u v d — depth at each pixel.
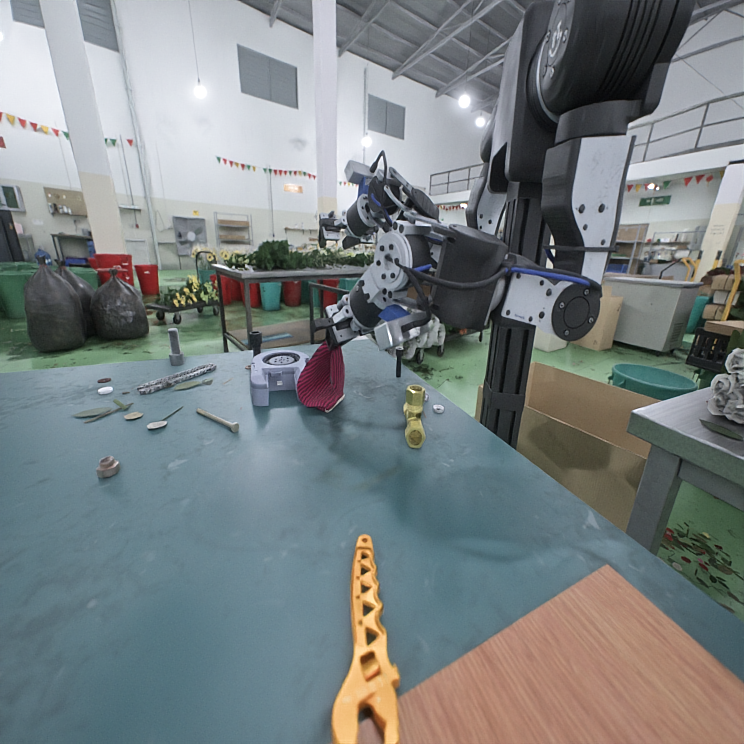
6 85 8.881
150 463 0.400
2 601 0.250
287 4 11.345
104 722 0.191
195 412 0.520
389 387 0.644
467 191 14.676
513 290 0.361
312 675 0.211
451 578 0.277
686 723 0.199
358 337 2.616
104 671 0.212
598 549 0.311
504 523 0.336
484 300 0.380
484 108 18.574
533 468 0.423
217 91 11.422
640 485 0.566
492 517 0.343
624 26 0.281
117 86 10.033
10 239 6.476
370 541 0.298
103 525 0.314
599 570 0.288
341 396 0.560
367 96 14.580
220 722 0.190
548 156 0.367
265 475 0.389
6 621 0.238
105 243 6.818
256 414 0.523
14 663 0.215
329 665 0.217
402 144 16.210
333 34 8.493
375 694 0.194
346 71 13.791
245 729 0.188
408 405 0.474
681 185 11.028
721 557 1.398
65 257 10.253
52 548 0.291
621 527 0.976
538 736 0.189
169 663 0.215
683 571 1.326
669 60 0.294
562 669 0.219
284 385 0.609
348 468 0.408
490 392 0.563
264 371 0.591
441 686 0.207
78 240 10.323
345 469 0.406
